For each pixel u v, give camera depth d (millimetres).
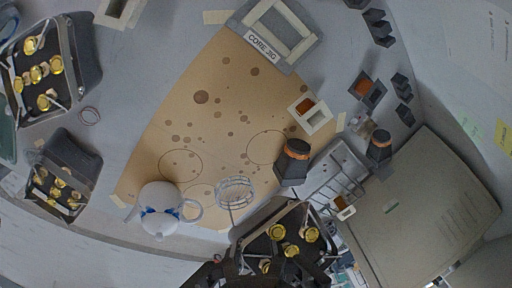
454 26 120
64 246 1314
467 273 287
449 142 374
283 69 267
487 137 195
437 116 358
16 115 114
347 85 320
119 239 1891
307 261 181
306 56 259
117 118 253
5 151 169
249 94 292
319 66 284
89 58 159
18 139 186
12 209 949
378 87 286
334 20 232
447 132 355
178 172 357
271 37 223
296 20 211
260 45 234
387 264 397
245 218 518
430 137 412
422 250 344
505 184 178
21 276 708
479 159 259
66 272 1168
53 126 213
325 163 445
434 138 401
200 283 165
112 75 209
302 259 186
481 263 246
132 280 1684
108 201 355
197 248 2391
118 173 319
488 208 234
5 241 717
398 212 428
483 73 125
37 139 209
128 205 379
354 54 279
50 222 1307
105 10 123
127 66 210
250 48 243
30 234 1035
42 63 114
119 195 352
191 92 265
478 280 188
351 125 376
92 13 138
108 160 294
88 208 1465
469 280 235
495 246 232
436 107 336
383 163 431
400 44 273
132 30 180
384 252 417
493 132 169
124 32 177
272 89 295
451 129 326
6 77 79
